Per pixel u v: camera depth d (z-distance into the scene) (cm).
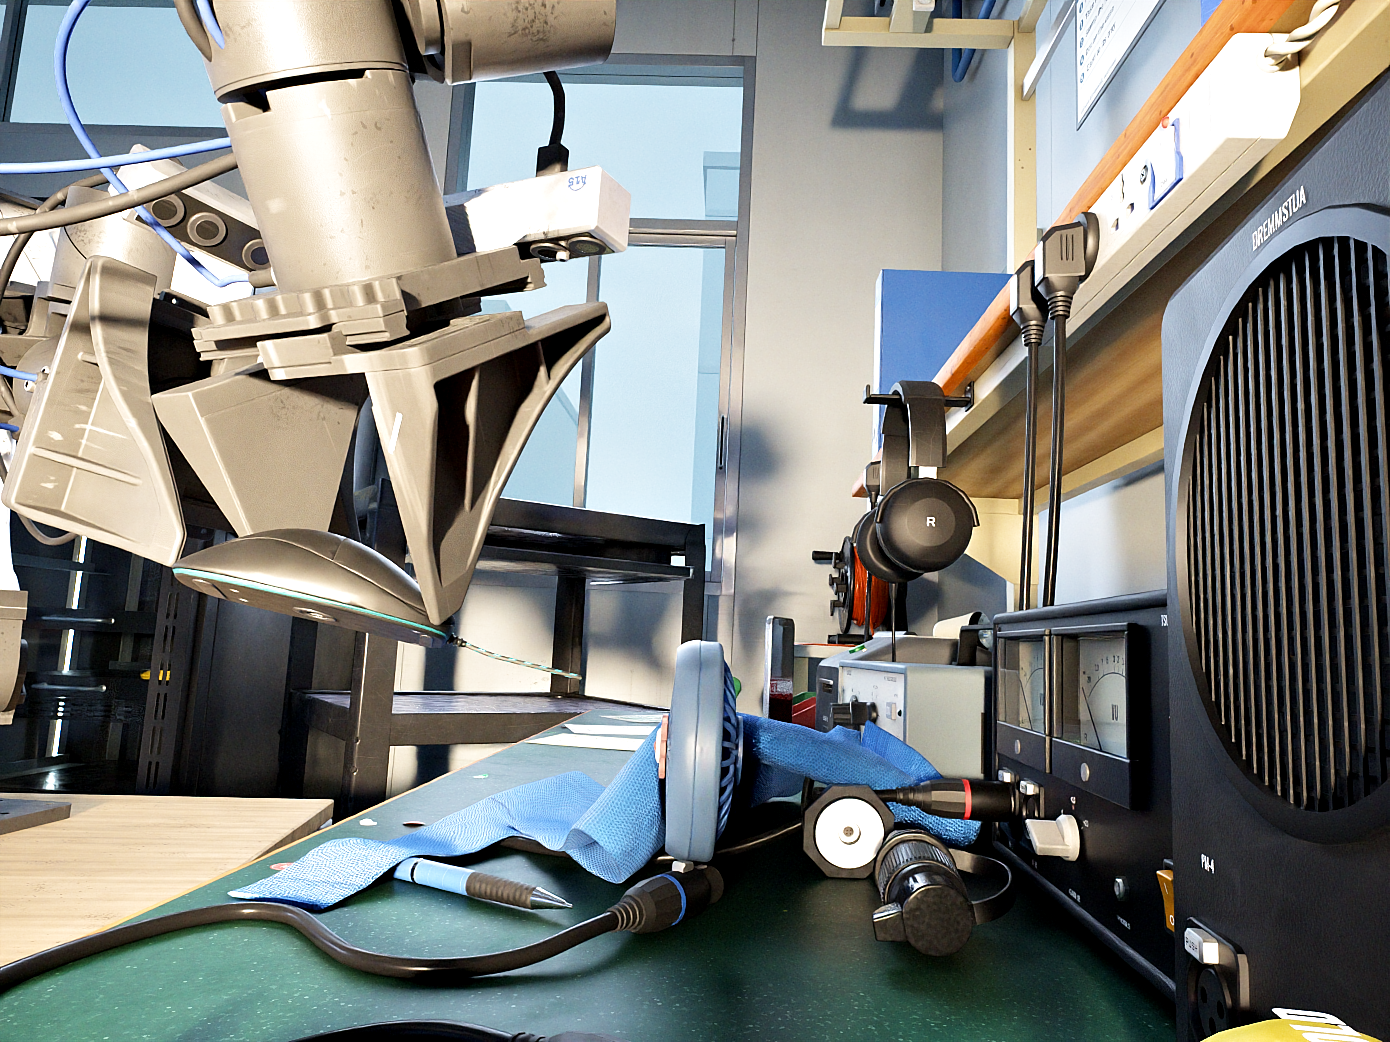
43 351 42.5
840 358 254.1
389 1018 25.3
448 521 27.5
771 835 44.3
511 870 42.0
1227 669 20.2
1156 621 28.7
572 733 105.7
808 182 261.3
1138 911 29.3
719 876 37.3
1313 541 18.9
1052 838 34.9
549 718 163.2
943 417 76.8
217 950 29.9
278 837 64.0
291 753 189.7
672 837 35.7
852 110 263.8
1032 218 148.6
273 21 24.5
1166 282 60.1
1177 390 21.9
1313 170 15.9
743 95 266.0
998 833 46.0
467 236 32.7
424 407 24.3
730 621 245.4
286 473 31.0
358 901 36.1
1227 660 19.1
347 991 27.0
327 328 25.5
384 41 26.4
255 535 27.6
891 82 264.5
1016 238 148.2
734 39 267.7
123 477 32.2
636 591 247.9
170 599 247.2
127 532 31.9
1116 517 132.1
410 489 25.7
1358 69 34.4
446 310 29.2
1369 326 16.2
